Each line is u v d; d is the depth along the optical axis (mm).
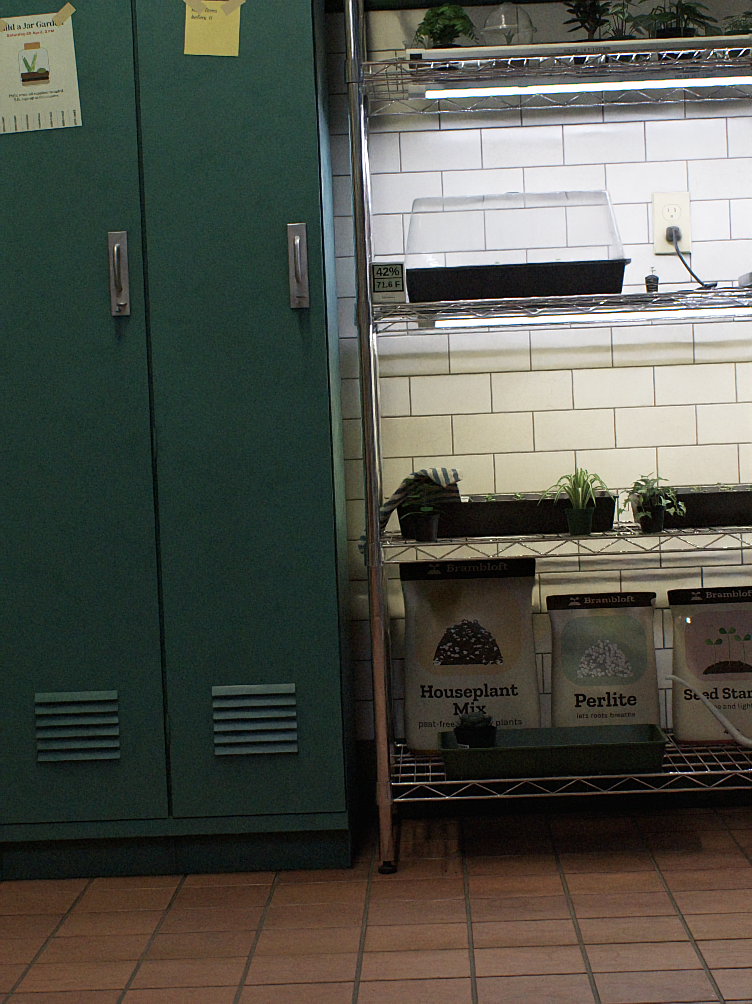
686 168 4061
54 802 3681
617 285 3717
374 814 4122
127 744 3674
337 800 3668
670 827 3933
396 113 4023
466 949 3108
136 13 3623
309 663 3660
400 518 3755
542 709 4108
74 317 3647
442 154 4070
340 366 4092
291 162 3627
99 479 3657
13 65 3631
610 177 4064
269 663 3662
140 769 3675
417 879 3594
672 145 4059
